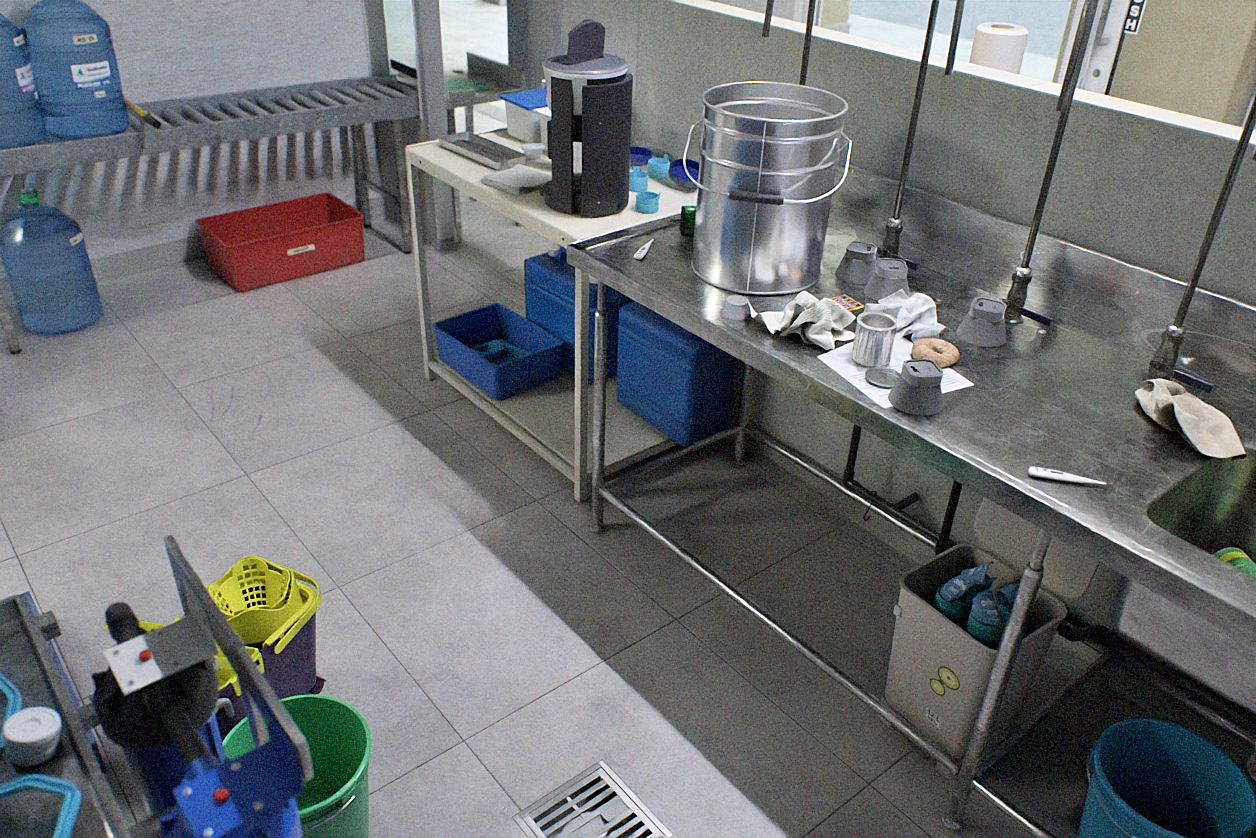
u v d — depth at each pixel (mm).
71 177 3697
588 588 2529
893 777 2071
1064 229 2044
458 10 8796
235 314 3746
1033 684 2300
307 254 4003
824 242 2185
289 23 3952
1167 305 1901
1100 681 2236
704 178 2107
